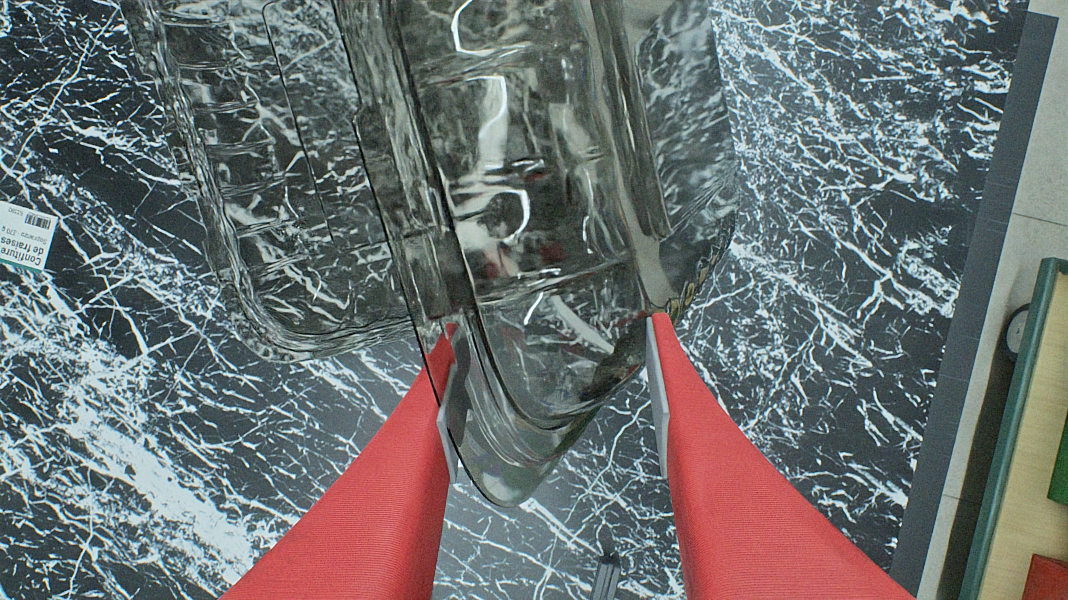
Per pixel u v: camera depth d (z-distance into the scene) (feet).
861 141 2.127
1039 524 4.085
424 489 0.377
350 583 0.319
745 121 2.146
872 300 2.118
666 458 0.425
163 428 2.227
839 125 2.131
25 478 2.248
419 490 0.372
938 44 2.119
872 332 2.117
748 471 0.355
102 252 2.246
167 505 2.222
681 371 0.428
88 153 2.253
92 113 2.255
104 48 2.256
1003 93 2.107
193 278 2.229
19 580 2.244
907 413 2.108
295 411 2.205
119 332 2.239
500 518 2.167
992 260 2.111
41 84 2.265
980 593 4.106
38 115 2.264
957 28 2.117
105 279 2.244
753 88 2.146
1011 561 4.091
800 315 2.129
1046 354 4.098
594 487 2.153
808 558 0.309
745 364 2.135
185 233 2.233
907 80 2.122
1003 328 4.747
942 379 2.113
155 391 2.230
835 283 2.125
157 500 2.224
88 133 2.254
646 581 2.141
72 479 2.240
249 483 2.210
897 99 2.123
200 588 2.213
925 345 2.108
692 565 0.331
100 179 2.250
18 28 2.272
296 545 0.340
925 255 2.112
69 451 2.242
